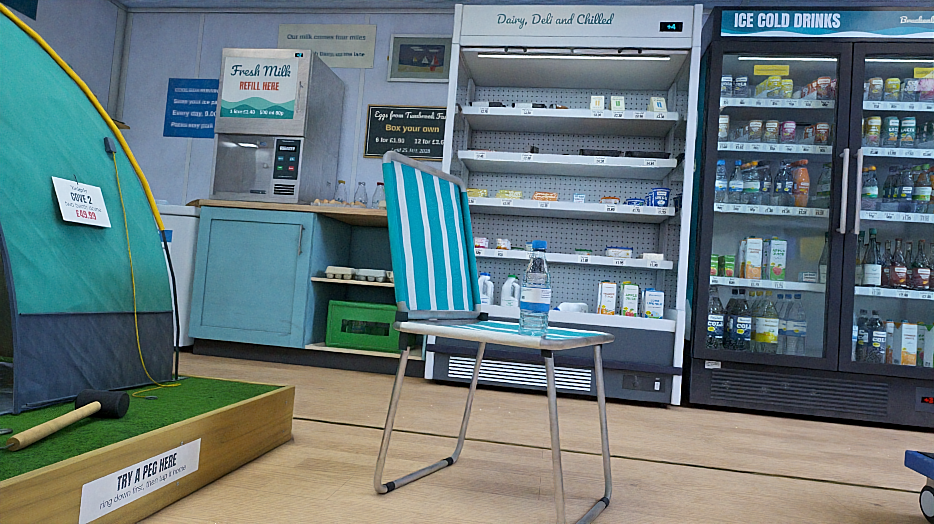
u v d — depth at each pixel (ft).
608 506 4.773
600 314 9.626
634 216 10.929
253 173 12.524
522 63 10.937
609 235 11.756
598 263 10.196
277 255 11.066
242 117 11.491
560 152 12.005
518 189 12.092
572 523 4.354
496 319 9.880
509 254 10.444
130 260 5.277
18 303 4.205
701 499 5.130
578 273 11.805
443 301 5.168
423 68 12.957
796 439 7.917
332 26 13.365
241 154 12.463
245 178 12.546
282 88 11.397
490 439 6.633
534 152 10.840
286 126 11.339
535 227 11.992
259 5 13.528
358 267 12.883
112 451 3.518
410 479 4.963
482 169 11.989
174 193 13.741
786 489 5.619
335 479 4.906
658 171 10.923
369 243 12.877
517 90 12.219
